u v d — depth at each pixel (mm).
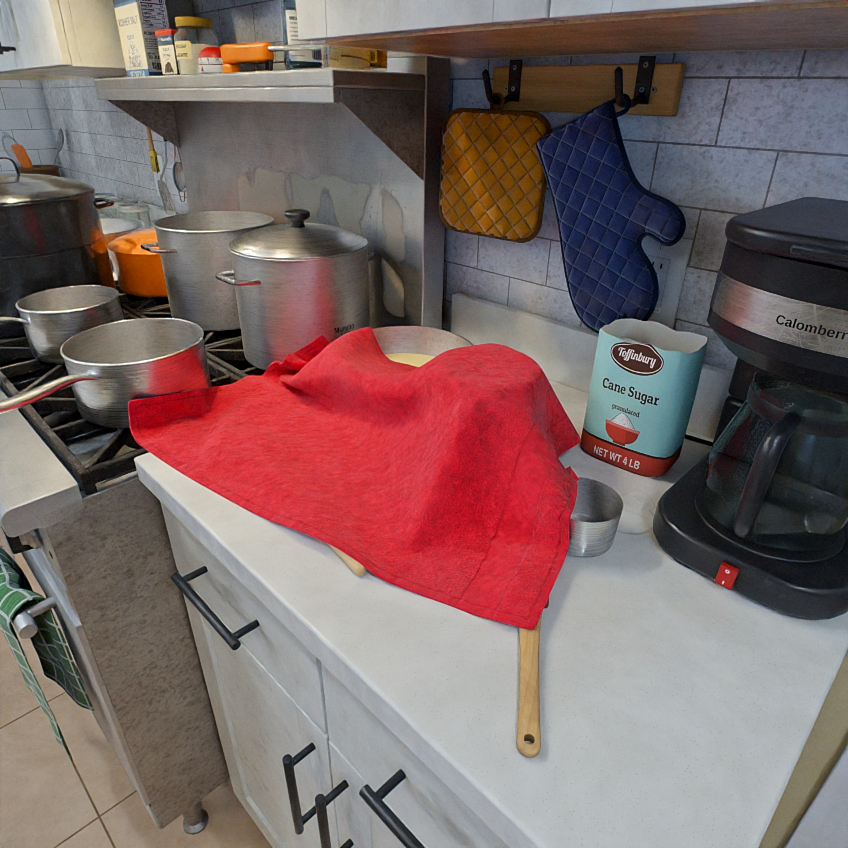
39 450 813
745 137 713
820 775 926
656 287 785
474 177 936
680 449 772
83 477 748
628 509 700
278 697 741
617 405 745
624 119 807
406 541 625
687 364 678
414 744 461
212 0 1377
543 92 859
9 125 2360
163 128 1486
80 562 783
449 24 576
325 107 1087
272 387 968
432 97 927
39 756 1343
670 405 702
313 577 591
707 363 839
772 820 1021
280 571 597
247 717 921
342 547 604
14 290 1117
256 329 998
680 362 677
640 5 452
